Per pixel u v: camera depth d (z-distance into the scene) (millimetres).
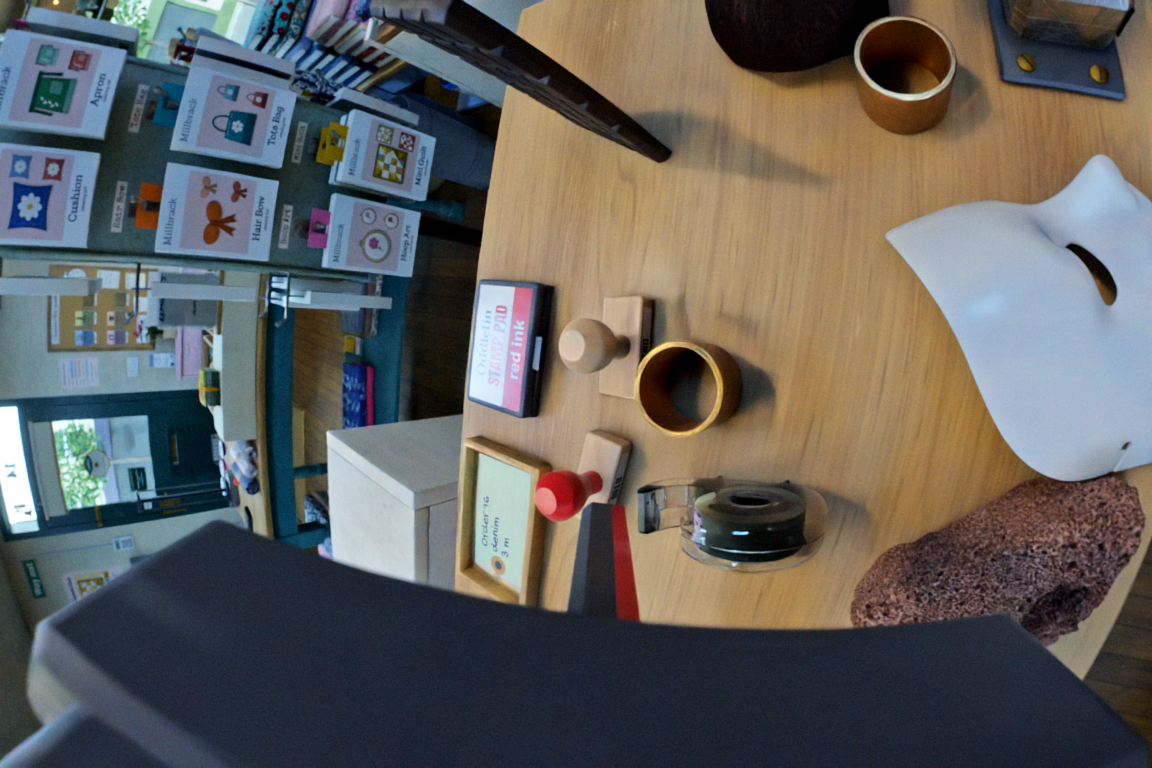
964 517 161
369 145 617
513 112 342
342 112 616
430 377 1872
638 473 285
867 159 193
